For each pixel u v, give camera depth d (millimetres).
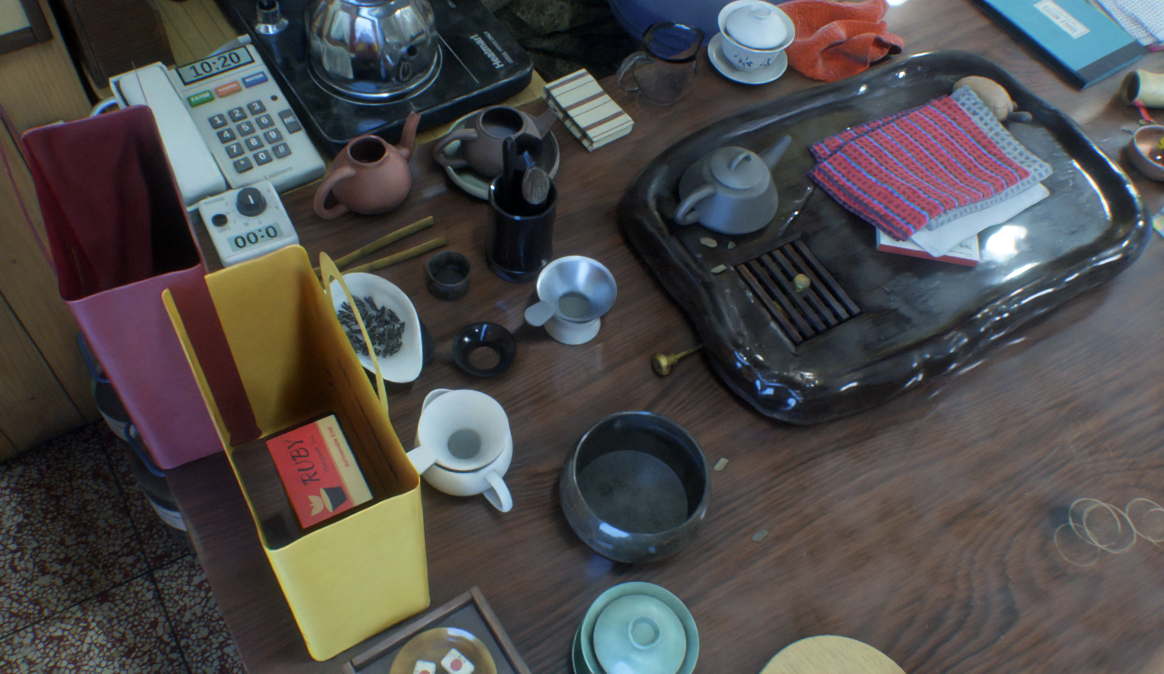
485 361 1000
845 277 1046
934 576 924
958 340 1002
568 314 1006
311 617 738
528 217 968
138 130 804
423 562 767
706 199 1043
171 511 1475
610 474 940
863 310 1028
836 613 896
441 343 1006
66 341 1559
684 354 1006
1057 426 1025
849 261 1058
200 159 1070
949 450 998
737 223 1045
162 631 1567
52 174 802
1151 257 1164
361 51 1110
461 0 1276
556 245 1087
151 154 829
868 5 1297
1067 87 1310
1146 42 1362
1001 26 1364
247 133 1128
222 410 868
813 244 1067
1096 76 1308
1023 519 965
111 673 1527
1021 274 1071
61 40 1180
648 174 1080
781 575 910
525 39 2125
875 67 1210
